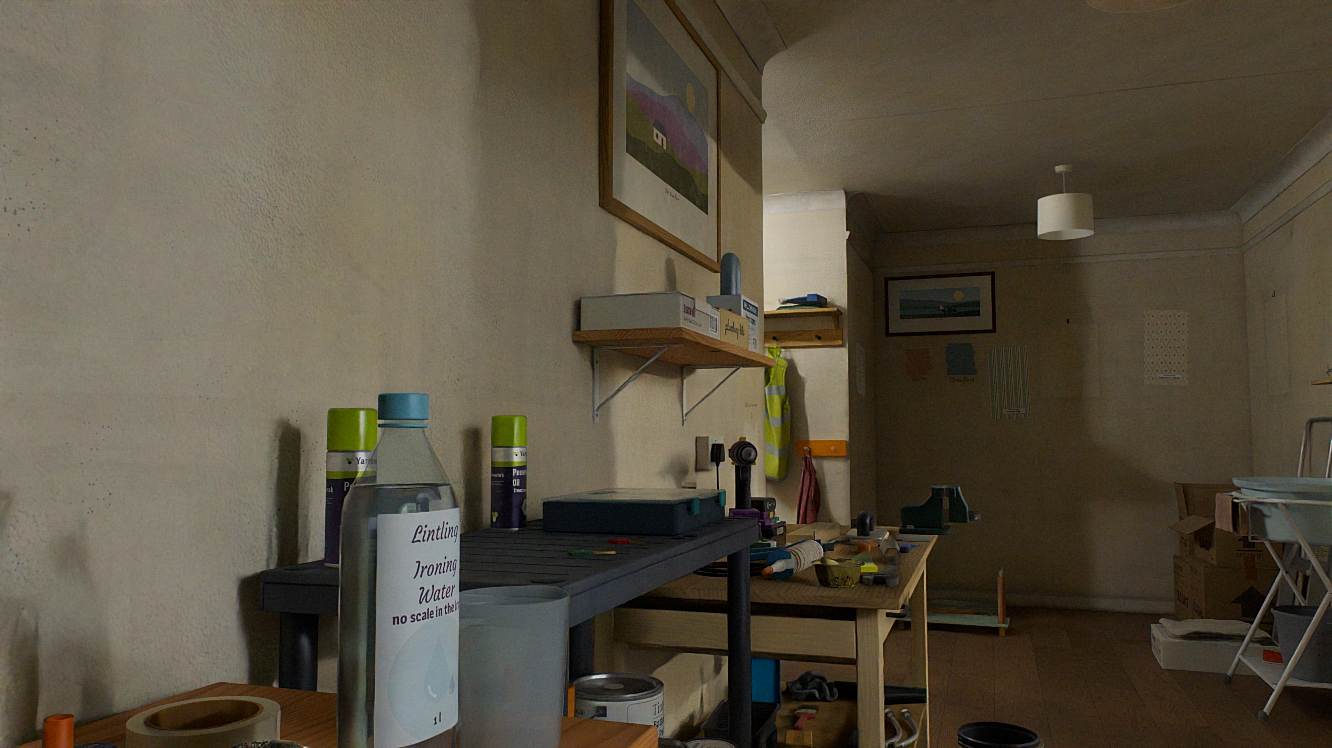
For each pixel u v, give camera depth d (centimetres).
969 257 637.9
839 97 388.1
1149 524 593.8
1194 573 518.5
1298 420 489.9
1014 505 619.6
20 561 77.2
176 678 91.6
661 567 113.2
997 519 622.4
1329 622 369.1
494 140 153.7
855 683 269.3
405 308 129.1
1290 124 423.2
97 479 84.0
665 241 230.1
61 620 80.5
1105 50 341.2
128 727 70.2
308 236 111.0
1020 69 358.8
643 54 217.3
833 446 531.4
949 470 633.8
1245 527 488.8
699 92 259.4
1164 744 340.7
